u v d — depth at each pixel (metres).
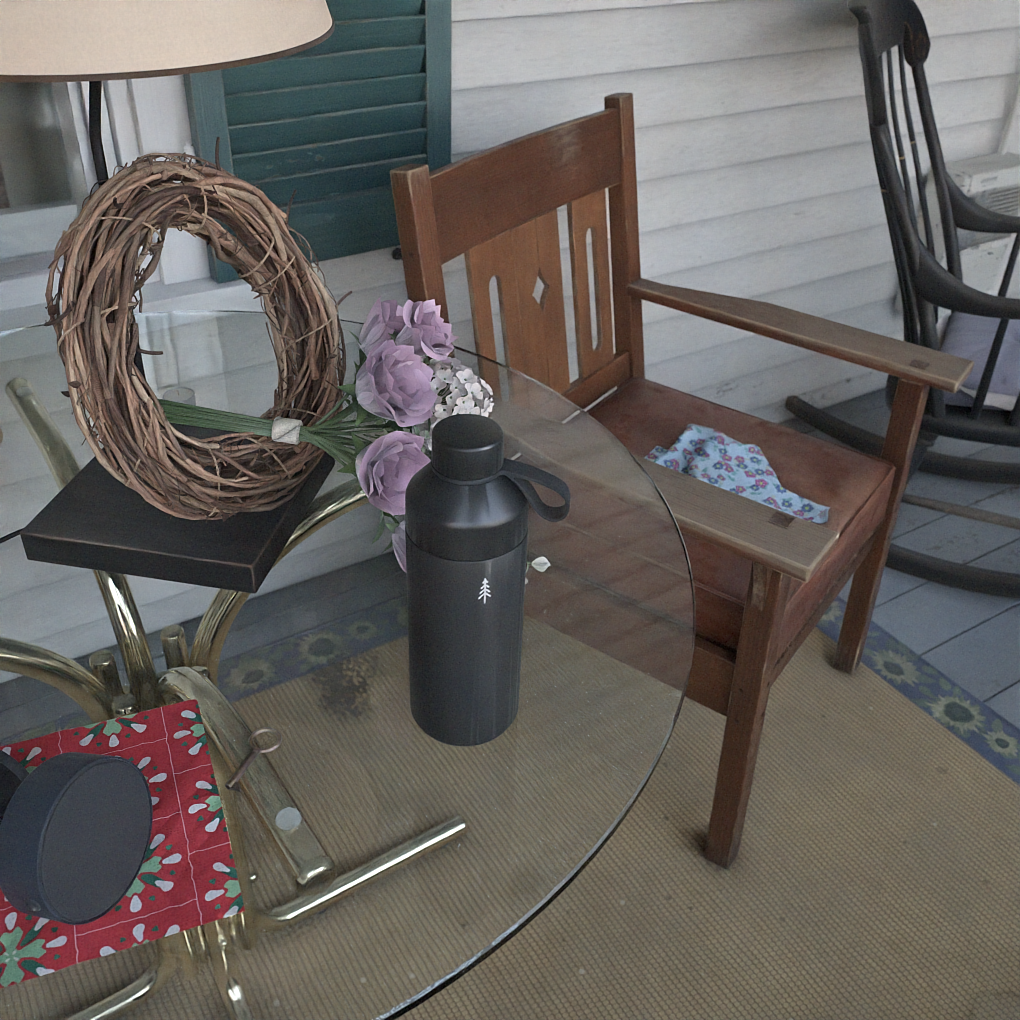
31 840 0.637
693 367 2.493
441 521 0.712
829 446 1.752
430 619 0.766
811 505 1.580
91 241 0.844
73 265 0.832
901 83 2.160
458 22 1.741
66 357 0.847
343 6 1.572
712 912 1.553
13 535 1.037
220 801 0.783
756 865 1.625
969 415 2.049
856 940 1.524
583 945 1.502
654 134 2.080
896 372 1.658
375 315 0.981
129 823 0.709
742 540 1.245
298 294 1.097
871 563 1.845
